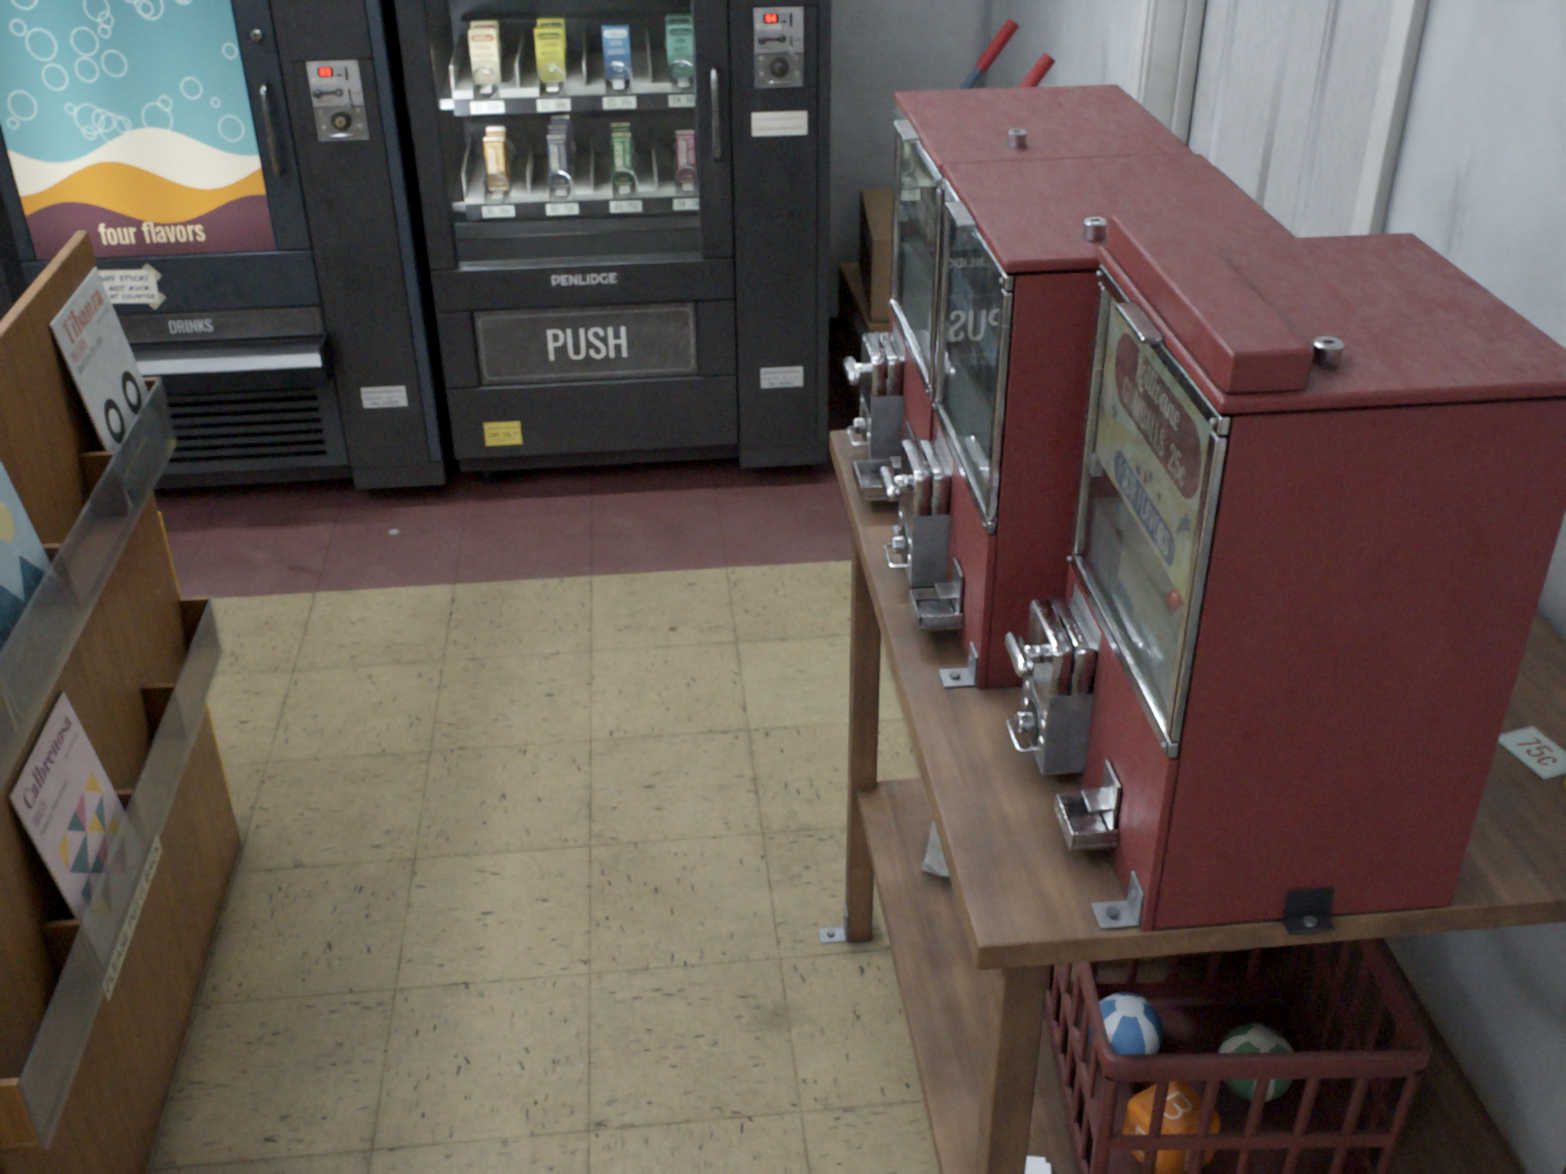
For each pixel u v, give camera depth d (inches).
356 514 148.27
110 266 133.98
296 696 123.27
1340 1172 66.42
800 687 123.78
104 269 134.07
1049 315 54.68
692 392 145.71
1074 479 58.27
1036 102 71.39
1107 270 50.39
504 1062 91.86
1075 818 54.52
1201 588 44.32
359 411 143.32
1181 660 45.71
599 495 151.11
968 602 63.74
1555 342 44.13
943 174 62.98
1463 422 42.32
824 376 146.31
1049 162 62.91
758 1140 87.02
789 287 141.25
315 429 143.65
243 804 112.07
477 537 144.38
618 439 147.47
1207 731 47.11
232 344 141.32
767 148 134.42
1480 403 42.15
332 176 131.90
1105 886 53.18
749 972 97.81
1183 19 111.95
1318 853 50.26
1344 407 41.90
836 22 161.60
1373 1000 78.83
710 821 110.10
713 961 98.63
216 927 101.39
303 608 134.24
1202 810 48.77
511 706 121.92
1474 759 48.81
